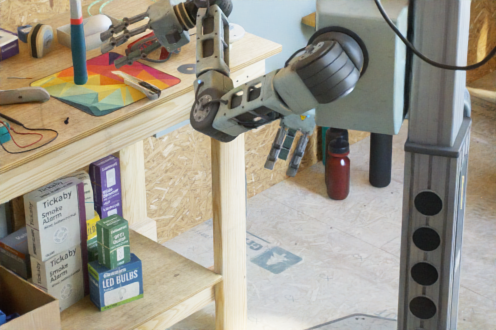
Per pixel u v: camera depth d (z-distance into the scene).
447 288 3.108
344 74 2.748
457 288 3.230
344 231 4.455
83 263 3.716
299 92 2.792
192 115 3.031
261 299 4.131
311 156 4.807
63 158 3.215
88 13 3.782
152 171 4.261
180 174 4.356
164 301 3.736
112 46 3.203
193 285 3.801
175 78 3.424
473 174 4.763
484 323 4.011
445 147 2.964
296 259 4.316
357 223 4.497
